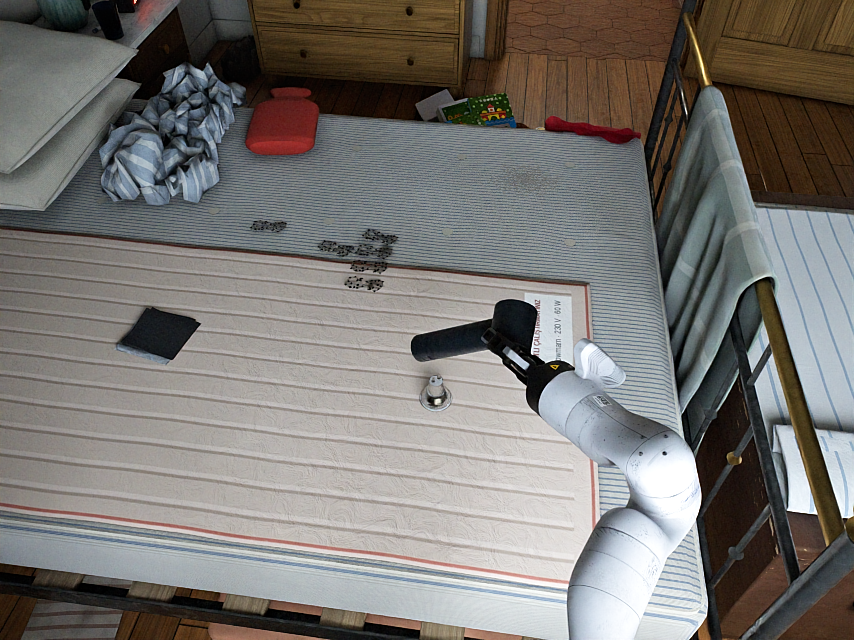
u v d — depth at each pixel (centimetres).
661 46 355.6
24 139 157.6
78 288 151.4
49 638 153.5
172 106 192.4
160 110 188.8
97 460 121.2
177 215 170.2
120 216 169.6
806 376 141.7
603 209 171.6
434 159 187.5
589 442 74.1
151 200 171.6
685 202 146.9
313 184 179.1
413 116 308.4
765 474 96.7
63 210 171.3
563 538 110.8
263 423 126.5
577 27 371.7
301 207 172.4
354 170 183.4
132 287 151.7
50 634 154.0
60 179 168.8
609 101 317.4
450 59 302.6
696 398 140.3
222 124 183.7
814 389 139.4
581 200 174.2
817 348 147.0
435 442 123.6
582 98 319.2
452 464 120.5
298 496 116.1
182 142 172.5
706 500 121.1
